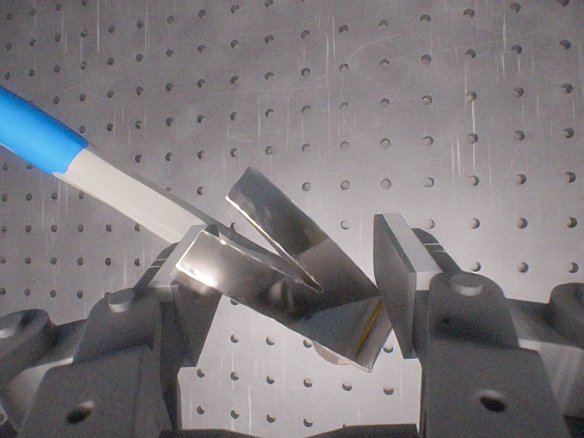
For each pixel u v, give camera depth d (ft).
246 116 1.637
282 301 0.288
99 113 1.818
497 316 0.184
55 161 0.519
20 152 0.551
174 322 0.249
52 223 1.864
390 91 1.494
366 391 1.481
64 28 1.885
